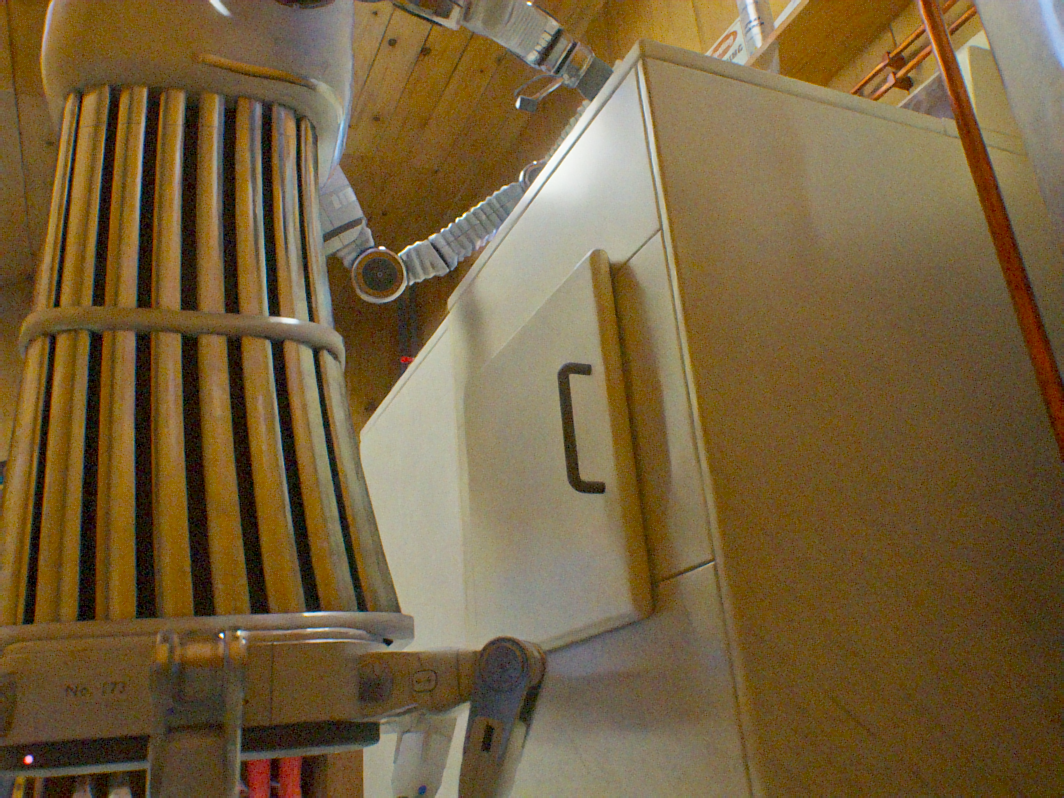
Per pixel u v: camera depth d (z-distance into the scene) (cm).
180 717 71.0
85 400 95.5
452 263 158.6
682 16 255.0
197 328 100.7
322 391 105.6
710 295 95.5
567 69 128.6
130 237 103.3
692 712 86.0
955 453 101.5
